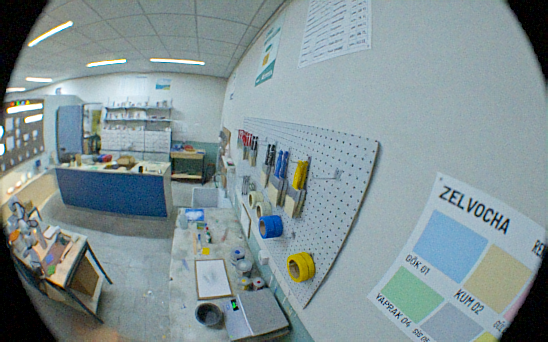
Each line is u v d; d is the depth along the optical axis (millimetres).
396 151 287
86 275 483
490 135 92
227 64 2688
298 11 662
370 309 263
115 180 1703
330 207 446
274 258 757
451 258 137
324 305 415
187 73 3353
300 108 646
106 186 1629
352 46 375
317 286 446
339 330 322
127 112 2899
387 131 308
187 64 2653
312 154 539
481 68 77
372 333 221
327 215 454
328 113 494
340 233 399
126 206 1886
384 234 294
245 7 948
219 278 840
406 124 262
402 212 263
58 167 936
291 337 548
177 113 3595
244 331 489
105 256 1065
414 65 220
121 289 838
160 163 2454
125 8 503
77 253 446
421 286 173
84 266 508
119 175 1726
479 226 101
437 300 125
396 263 246
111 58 1470
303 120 624
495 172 84
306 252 527
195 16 1020
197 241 1123
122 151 2885
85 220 1295
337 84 452
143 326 613
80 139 2179
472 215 120
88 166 1443
